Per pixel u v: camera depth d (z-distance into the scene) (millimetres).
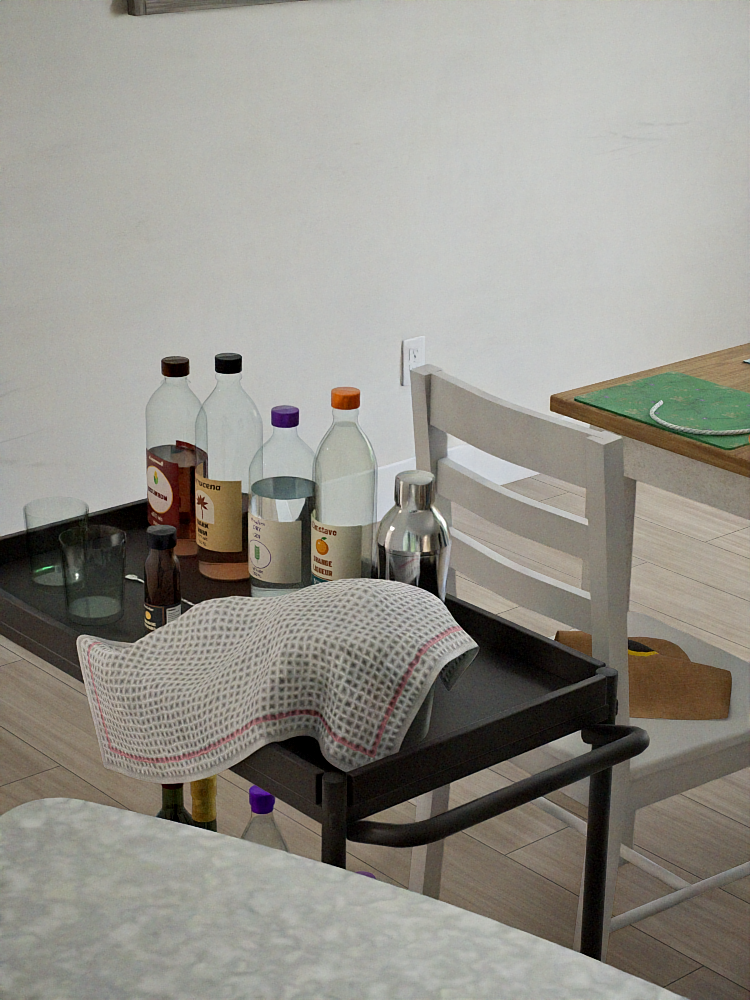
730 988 3243
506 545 4976
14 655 4352
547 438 2808
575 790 2999
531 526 2889
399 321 4995
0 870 1643
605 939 3007
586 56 5170
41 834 1696
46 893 1611
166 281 4511
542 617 4578
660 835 3687
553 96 5132
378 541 2361
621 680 2868
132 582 2628
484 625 2465
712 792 3838
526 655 2421
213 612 2304
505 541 5000
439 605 2218
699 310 5723
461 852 3621
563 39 5102
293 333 4787
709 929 3401
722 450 3314
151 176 4412
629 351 5577
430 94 4866
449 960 1533
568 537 2842
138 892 1615
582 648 3156
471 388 2930
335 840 2092
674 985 3248
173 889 1620
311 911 1593
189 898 1608
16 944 1544
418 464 3071
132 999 1480
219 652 2279
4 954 1531
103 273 4398
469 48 4907
